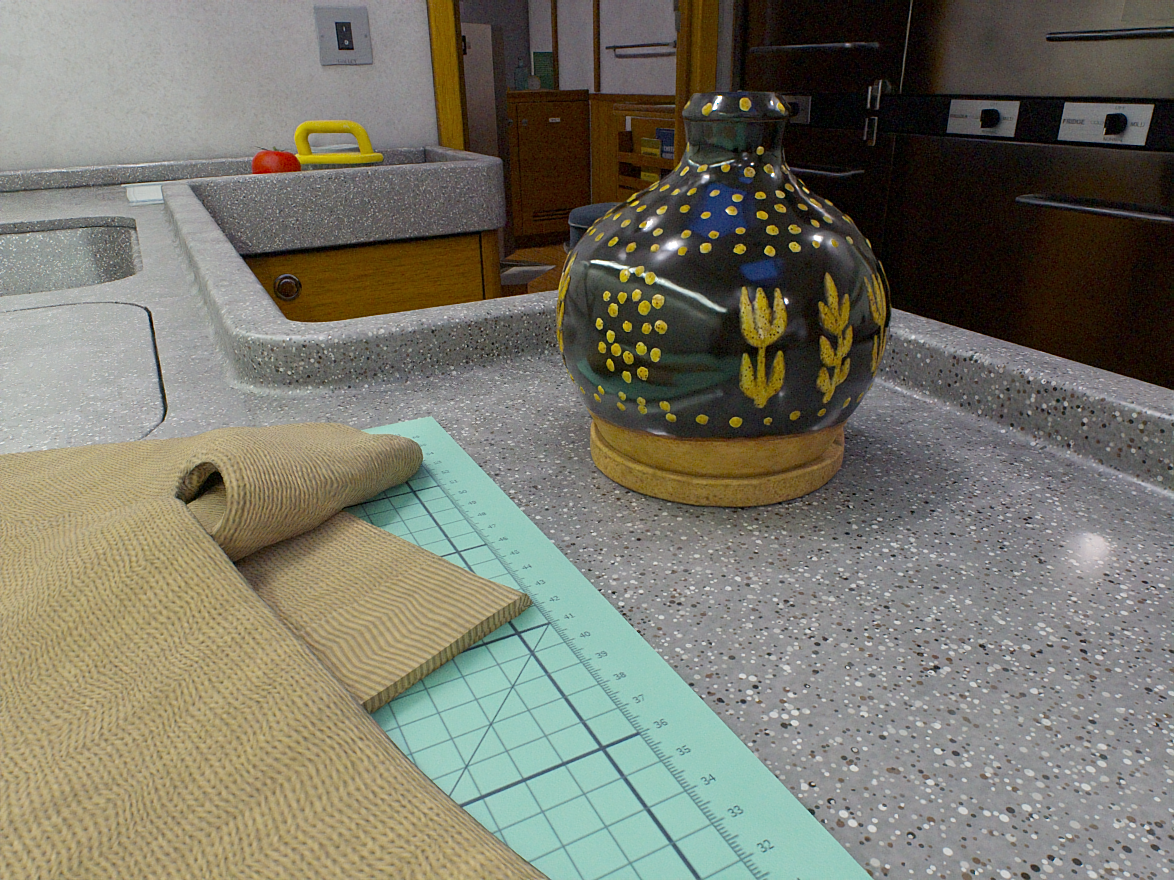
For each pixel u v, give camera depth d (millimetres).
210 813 167
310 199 1124
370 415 396
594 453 338
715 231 275
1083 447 335
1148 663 223
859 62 1428
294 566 253
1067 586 257
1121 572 264
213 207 1073
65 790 175
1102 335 1153
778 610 248
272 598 236
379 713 207
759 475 307
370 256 1204
